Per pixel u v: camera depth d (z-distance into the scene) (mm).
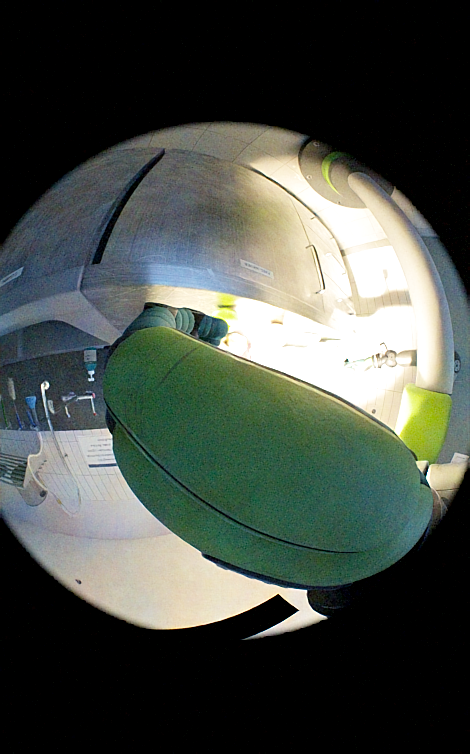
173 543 823
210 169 129
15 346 229
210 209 174
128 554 546
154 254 156
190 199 150
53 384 494
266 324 390
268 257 250
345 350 907
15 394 309
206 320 70
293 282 292
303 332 466
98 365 635
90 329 271
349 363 462
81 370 586
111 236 115
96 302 153
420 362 163
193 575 492
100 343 536
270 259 253
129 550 597
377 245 371
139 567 445
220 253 202
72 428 569
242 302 232
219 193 169
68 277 91
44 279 68
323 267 373
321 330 401
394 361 307
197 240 180
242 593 305
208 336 76
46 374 462
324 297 371
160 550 708
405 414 183
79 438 590
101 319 229
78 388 585
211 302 231
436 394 98
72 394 563
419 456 107
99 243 121
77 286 102
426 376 138
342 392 960
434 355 103
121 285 133
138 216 122
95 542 500
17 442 287
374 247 404
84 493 580
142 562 512
